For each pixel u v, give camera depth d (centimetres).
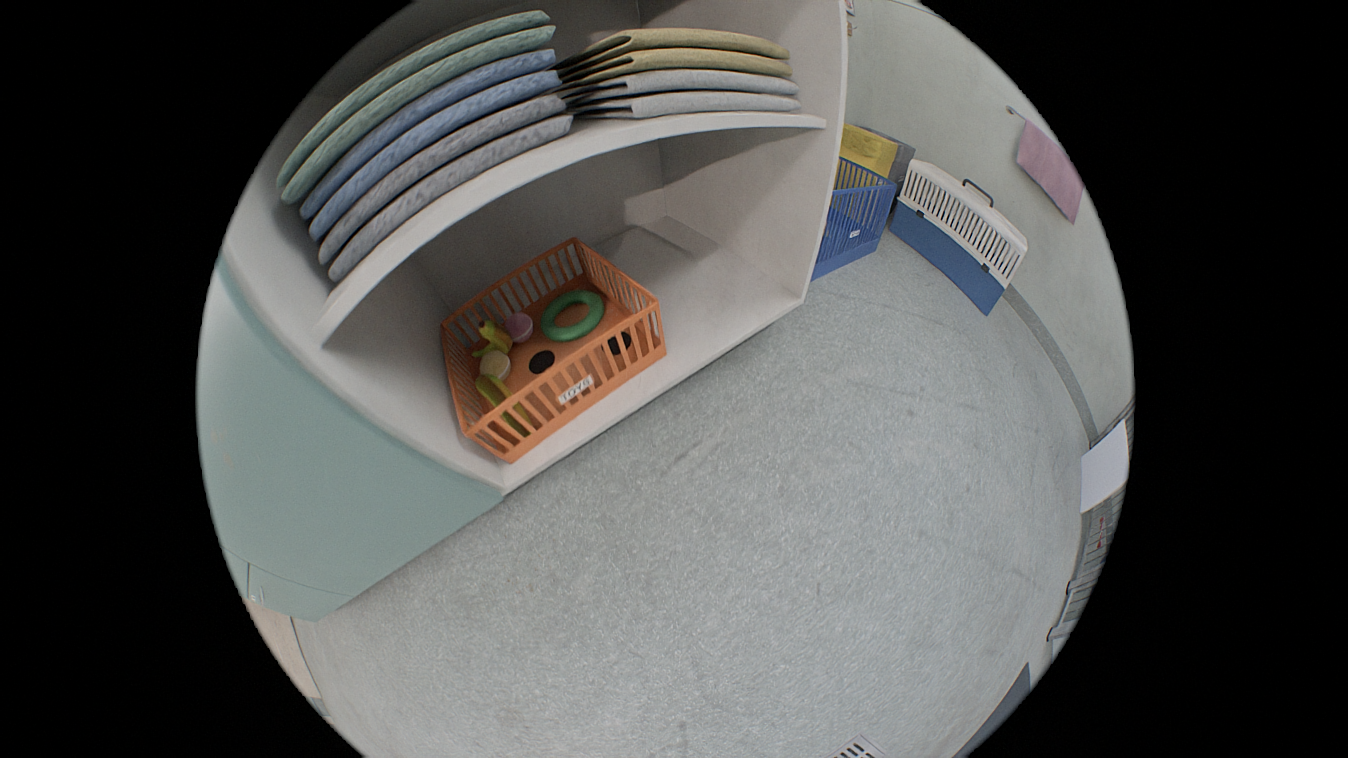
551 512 52.2
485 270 60.4
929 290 73.2
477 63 8.8
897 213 82.7
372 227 14.2
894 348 62.6
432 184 15.8
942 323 65.5
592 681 34.9
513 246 60.8
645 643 38.9
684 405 60.9
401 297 34.4
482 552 48.4
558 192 57.0
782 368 62.9
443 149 14.0
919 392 55.7
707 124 21.1
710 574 44.4
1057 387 43.4
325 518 17.4
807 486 49.9
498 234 56.0
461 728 22.8
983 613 24.2
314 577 17.3
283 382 8.5
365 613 35.9
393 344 27.9
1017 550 27.7
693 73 16.8
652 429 59.0
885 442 51.5
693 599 42.5
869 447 51.6
